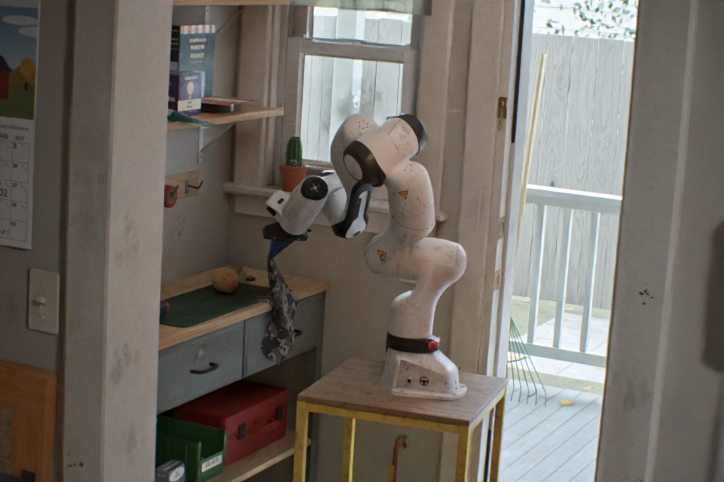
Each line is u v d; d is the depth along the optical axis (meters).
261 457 4.462
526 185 6.793
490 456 4.543
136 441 2.847
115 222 2.693
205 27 4.382
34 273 2.772
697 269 2.246
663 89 2.214
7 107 2.748
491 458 4.135
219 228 4.719
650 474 2.303
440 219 4.401
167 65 2.775
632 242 2.271
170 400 3.873
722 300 2.236
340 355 4.653
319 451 4.731
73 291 2.722
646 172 2.244
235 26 4.641
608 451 2.333
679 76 2.199
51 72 2.703
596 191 8.440
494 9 4.275
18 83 2.730
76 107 2.665
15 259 2.794
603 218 8.444
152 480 2.916
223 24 4.576
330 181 4.038
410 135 3.718
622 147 8.341
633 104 2.242
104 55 2.633
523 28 4.313
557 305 6.855
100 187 2.674
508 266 4.455
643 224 2.256
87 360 2.733
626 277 2.284
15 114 2.741
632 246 2.271
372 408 3.785
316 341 4.583
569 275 8.575
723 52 2.185
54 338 2.779
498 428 4.116
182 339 3.886
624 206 2.269
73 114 2.670
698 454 2.283
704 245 2.237
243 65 4.641
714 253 2.232
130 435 2.826
